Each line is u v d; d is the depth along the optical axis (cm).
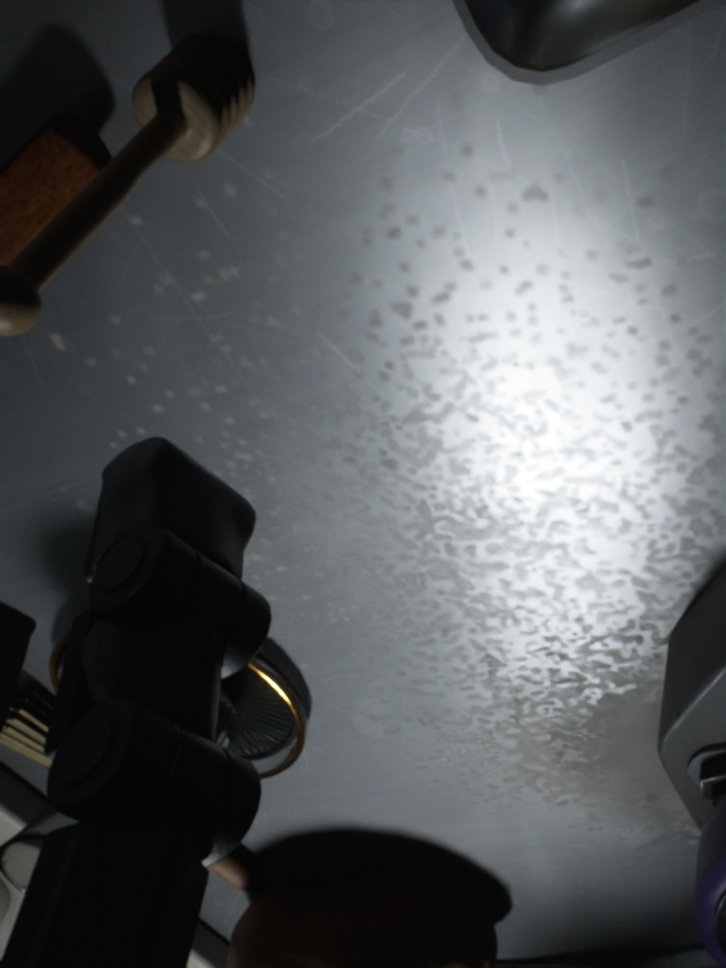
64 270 31.9
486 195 27.6
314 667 43.5
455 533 36.4
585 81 25.3
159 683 12.1
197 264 30.8
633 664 39.6
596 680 40.7
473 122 26.4
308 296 30.8
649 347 29.9
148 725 11.1
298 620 41.5
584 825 48.1
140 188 29.5
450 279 29.5
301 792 50.7
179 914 11.1
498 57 23.5
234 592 13.4
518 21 23.6
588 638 39.1
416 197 28.0
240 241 30.0
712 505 33.5
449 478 34.8
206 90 25.0
